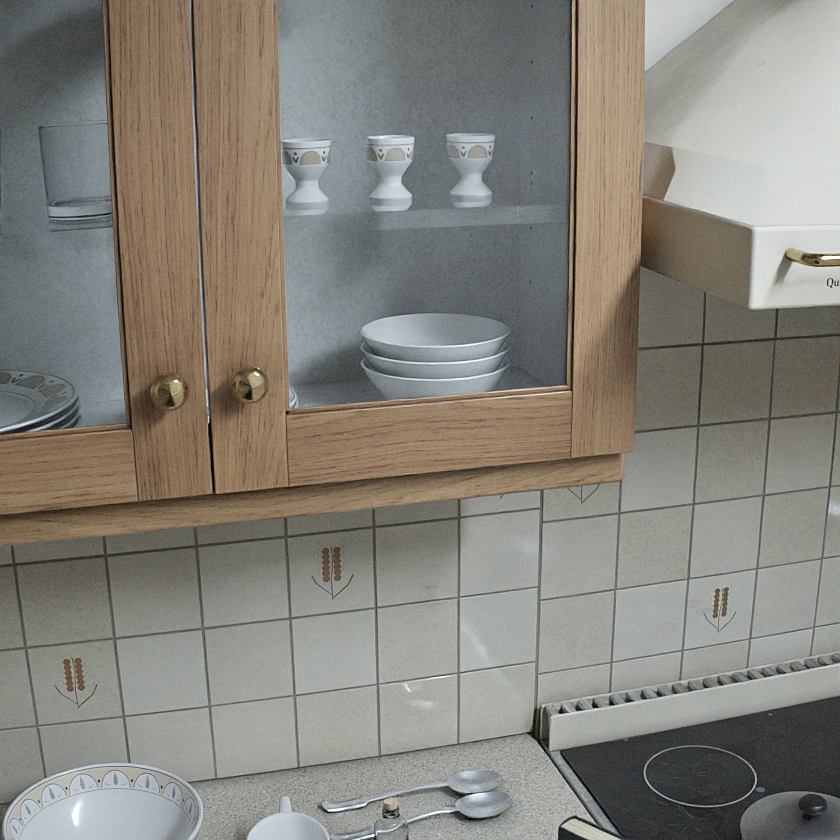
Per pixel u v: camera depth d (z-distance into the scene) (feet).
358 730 5.468
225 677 5.221
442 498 4.183
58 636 4.970
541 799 5.197
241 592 5.130
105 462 3.767
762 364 5.479
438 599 5.387
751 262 3.546
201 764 5.312
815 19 4.226
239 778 5.368
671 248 4.019
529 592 5.493
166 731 5.222
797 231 3.551
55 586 4.907
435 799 5.212
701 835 4.900
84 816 4.874
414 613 5.371
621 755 5.505
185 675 5.169
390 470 4.025
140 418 3.757
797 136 3.653
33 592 4.889
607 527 5.503
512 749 5.584
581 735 5.597
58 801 4.843
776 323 5.444
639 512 5.527
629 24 3.802
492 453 4.104
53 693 5.036
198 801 4.704
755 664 5.960
